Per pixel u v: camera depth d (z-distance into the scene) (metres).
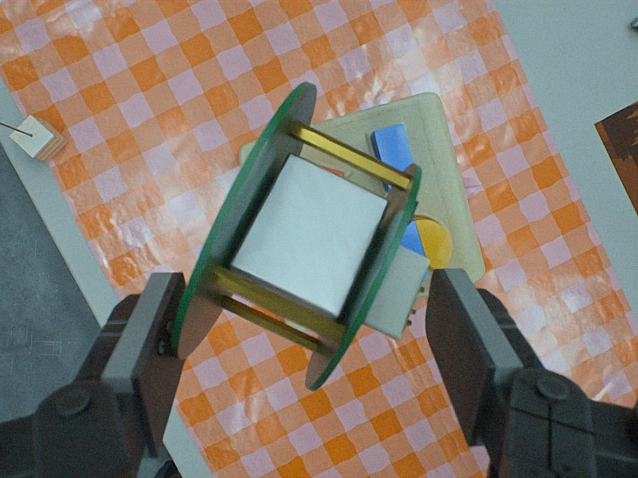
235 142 0.416
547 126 0.434
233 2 0.411
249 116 0.415
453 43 0.425
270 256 0.098
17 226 1.178
